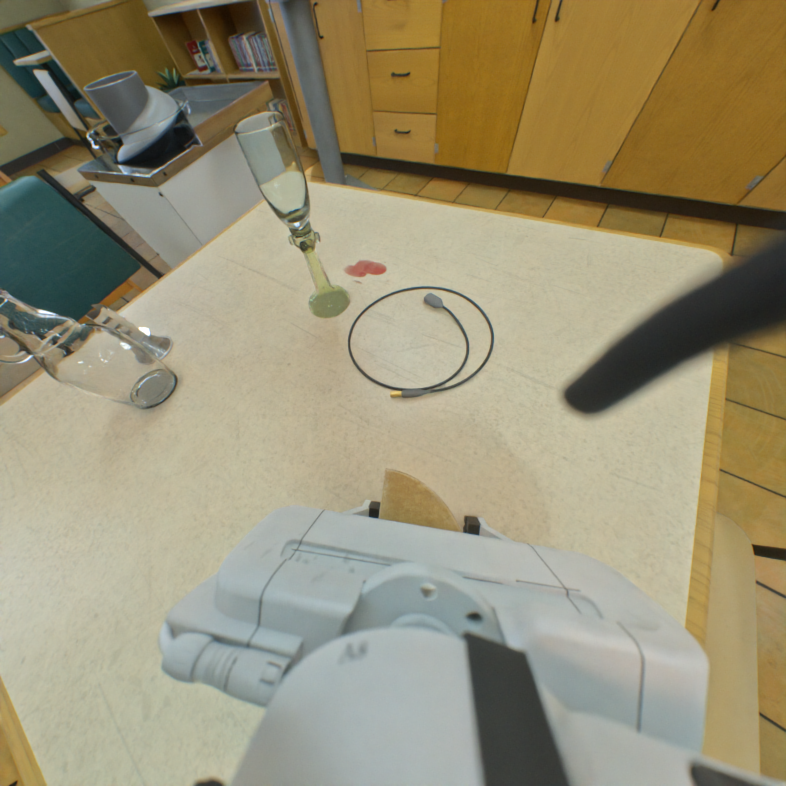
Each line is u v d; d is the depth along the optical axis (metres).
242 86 0.944
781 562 0.711
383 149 1.910
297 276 0.377
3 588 0.224
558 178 1.505
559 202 1.598
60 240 0.597
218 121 0.804
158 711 0.174
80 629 0.202
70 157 3.420
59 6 3.147
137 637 0.195
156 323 0.368
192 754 0.162
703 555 0.176
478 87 1.395
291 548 0.125
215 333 0.342
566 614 0.083
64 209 0.592
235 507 0.231
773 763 0.564
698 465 0.200
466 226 0.380
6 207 0.528
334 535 0.135
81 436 0.290
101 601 0.209
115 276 0.689
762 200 1.181
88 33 2.401
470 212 0.396
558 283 0.306
